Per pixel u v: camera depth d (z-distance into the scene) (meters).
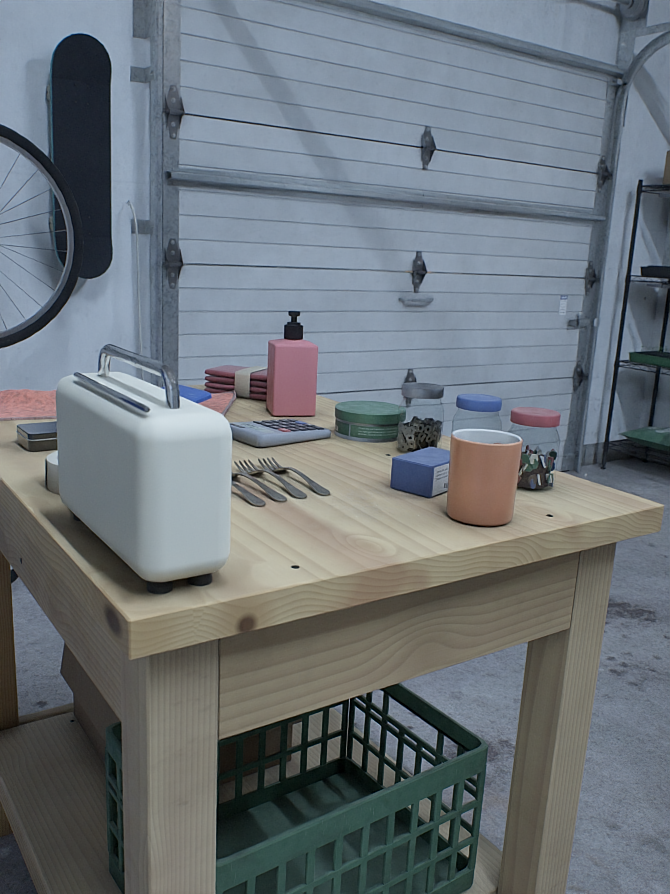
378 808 1.045
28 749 1.486
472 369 4.004
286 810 1.352
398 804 1.067
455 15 3.547
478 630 0.945
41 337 2.885
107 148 2.769
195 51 2.897
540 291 4.145
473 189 3.750
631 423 4.922
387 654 0.871
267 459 1.113
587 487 1.088
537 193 3.979
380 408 1.315
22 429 1.141
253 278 3.230
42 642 2.373
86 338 2.975
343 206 3.385
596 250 4.308
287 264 3.301
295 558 0.788
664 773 1.902
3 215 2.724
